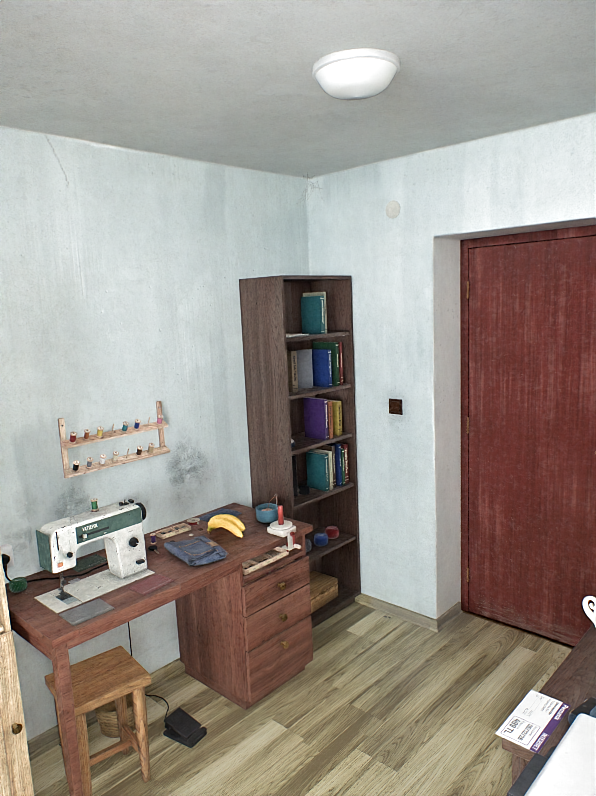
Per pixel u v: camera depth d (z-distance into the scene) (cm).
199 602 279.2
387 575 344.9
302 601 283.9
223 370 308.4
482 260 307.1
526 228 274.9
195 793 224.3
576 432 288.3
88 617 204.9
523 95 214.3
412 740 246.1
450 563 333.7
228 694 276.2
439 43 167.1
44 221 236.3
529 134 257.1
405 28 156.8
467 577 339.2
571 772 104.5
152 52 164.5
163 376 282.3
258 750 244.5
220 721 262.6
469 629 325.9
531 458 305.1
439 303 304.1
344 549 359.7
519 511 313.7
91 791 216.6
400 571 338.2
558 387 290.9
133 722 258.1
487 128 254.9
